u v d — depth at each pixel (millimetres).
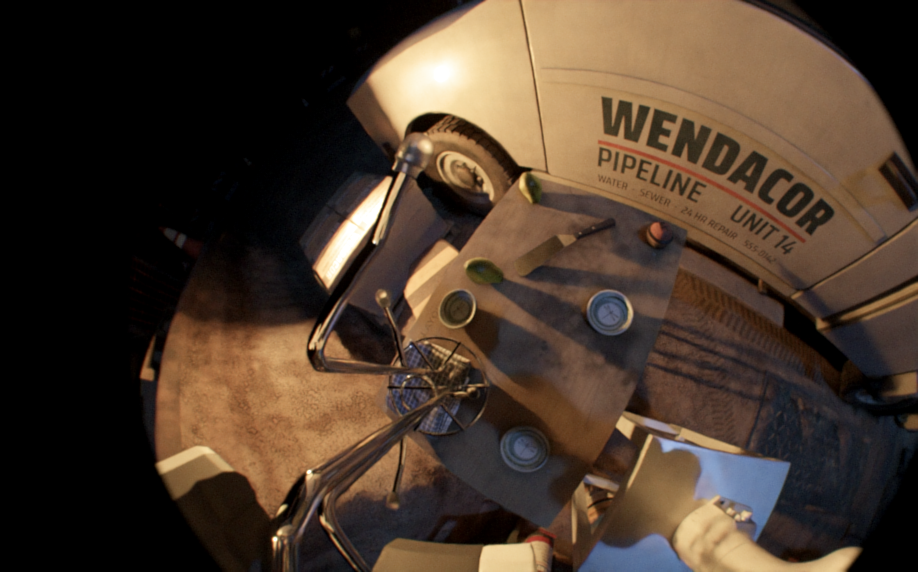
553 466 370
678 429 820
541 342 452
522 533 906
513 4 237
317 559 238
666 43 224
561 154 755
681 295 1216
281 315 997
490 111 672
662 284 451
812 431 699
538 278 498
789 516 513
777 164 305
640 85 366
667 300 439
